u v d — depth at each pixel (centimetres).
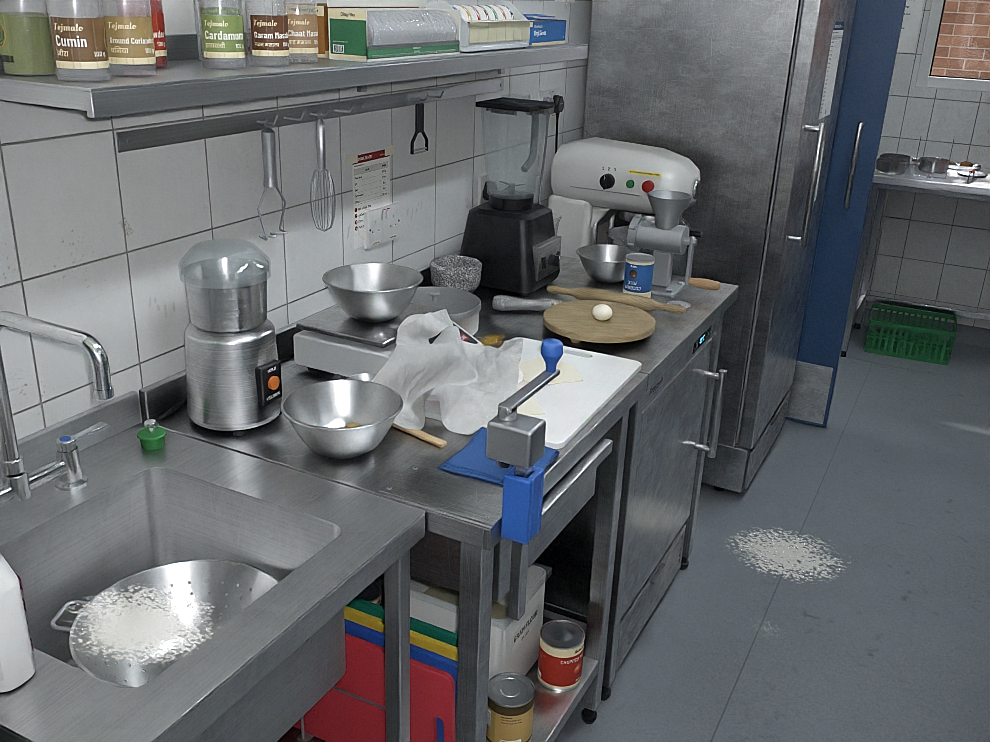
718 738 225.2
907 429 391.7
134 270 160.4
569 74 302.7
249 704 124.0
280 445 160.7
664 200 239.5
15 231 139.0
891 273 498.8
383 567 134.6
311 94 192.0
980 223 471.9
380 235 223.5
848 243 361.0
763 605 275.0
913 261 491.9
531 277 240.3
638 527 229.3
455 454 158.5
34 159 139.3
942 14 454.4
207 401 161.0
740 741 224.6
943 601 280.2
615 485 201.8
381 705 178.6
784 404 374.4
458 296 218.2
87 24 119.7
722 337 314.9
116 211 154.5
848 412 405.5
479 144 259.2
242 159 178.1
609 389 185.5
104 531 146.3
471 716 157.0
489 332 216.8
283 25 151.3
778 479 347.0
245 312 157.7
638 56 297.7
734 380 317.8
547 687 209.7
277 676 128.5
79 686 105.0
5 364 142.1
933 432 390.0
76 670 107.4
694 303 242.8
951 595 283.2
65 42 119.6
